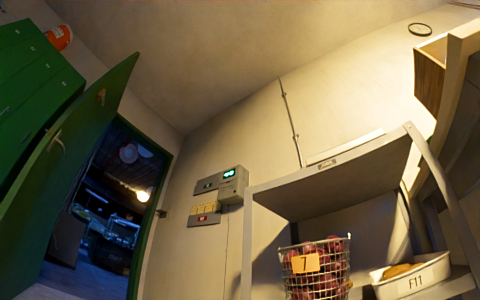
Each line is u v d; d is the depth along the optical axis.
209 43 1.651
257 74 1.924
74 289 0.605
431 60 0.194
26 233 0.283
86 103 0.751
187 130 2.627
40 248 0.423
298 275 0.366
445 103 0.183
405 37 0.983
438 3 0.706
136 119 2.000
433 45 0.205
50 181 0.556
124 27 1.393
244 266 0.414
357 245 0.576
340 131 1.008
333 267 0.360
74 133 0.753
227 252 0.968
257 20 1.462
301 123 1.277
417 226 0.424
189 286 0.924
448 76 0.146
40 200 0.442
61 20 0.994
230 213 1.167
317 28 1.465
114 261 2.617
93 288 0.895
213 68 1.875
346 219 0.687
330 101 1.213
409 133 0.330
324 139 1.056
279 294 0.626
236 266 0.866
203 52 1.726
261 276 0.746
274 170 1.170
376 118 0.873
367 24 1.310
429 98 0.261
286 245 0.792
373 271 0.405
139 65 1.790
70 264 1.036
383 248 0.486
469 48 0.079
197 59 1.787
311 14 1.362
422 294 0.111
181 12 1.374
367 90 1.030
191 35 1.574
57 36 0.800
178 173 2.061
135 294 1.011
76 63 1.292
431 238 0.326
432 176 0.332
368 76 1.089
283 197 0.594
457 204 0.151
